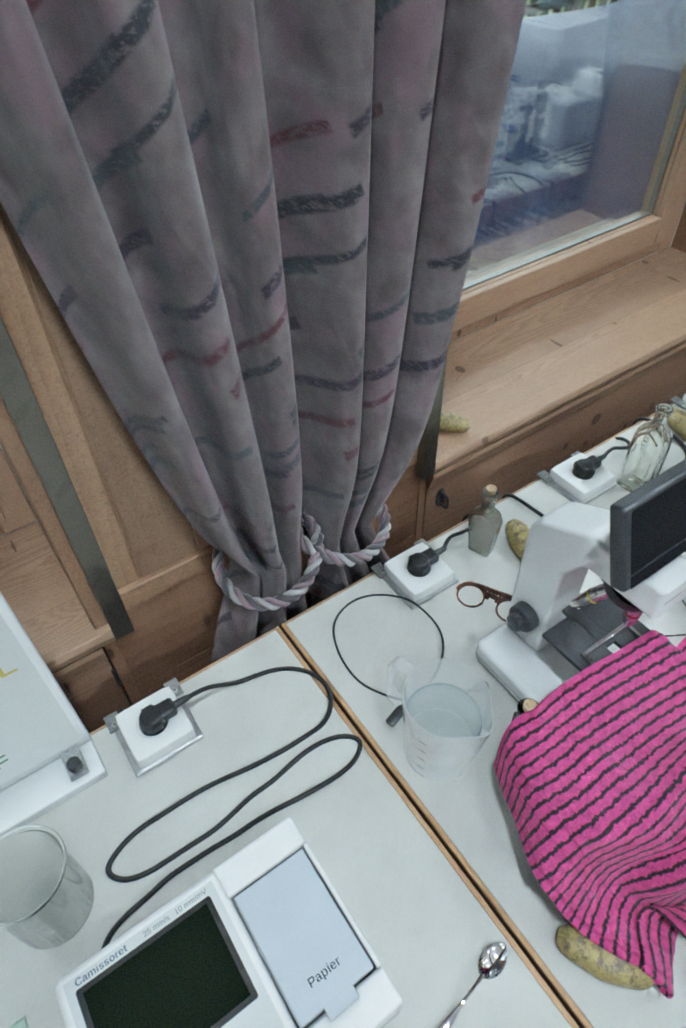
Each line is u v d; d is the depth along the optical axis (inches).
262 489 34.27
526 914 31.37
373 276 32.36
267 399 32.78
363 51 23.87
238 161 24.57
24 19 18.06
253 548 44.00
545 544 33.85
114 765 36.75
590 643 35.00
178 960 28.40
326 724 38.03
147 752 36.01
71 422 34.07
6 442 32.68
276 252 27.01
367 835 33.91
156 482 39.50
